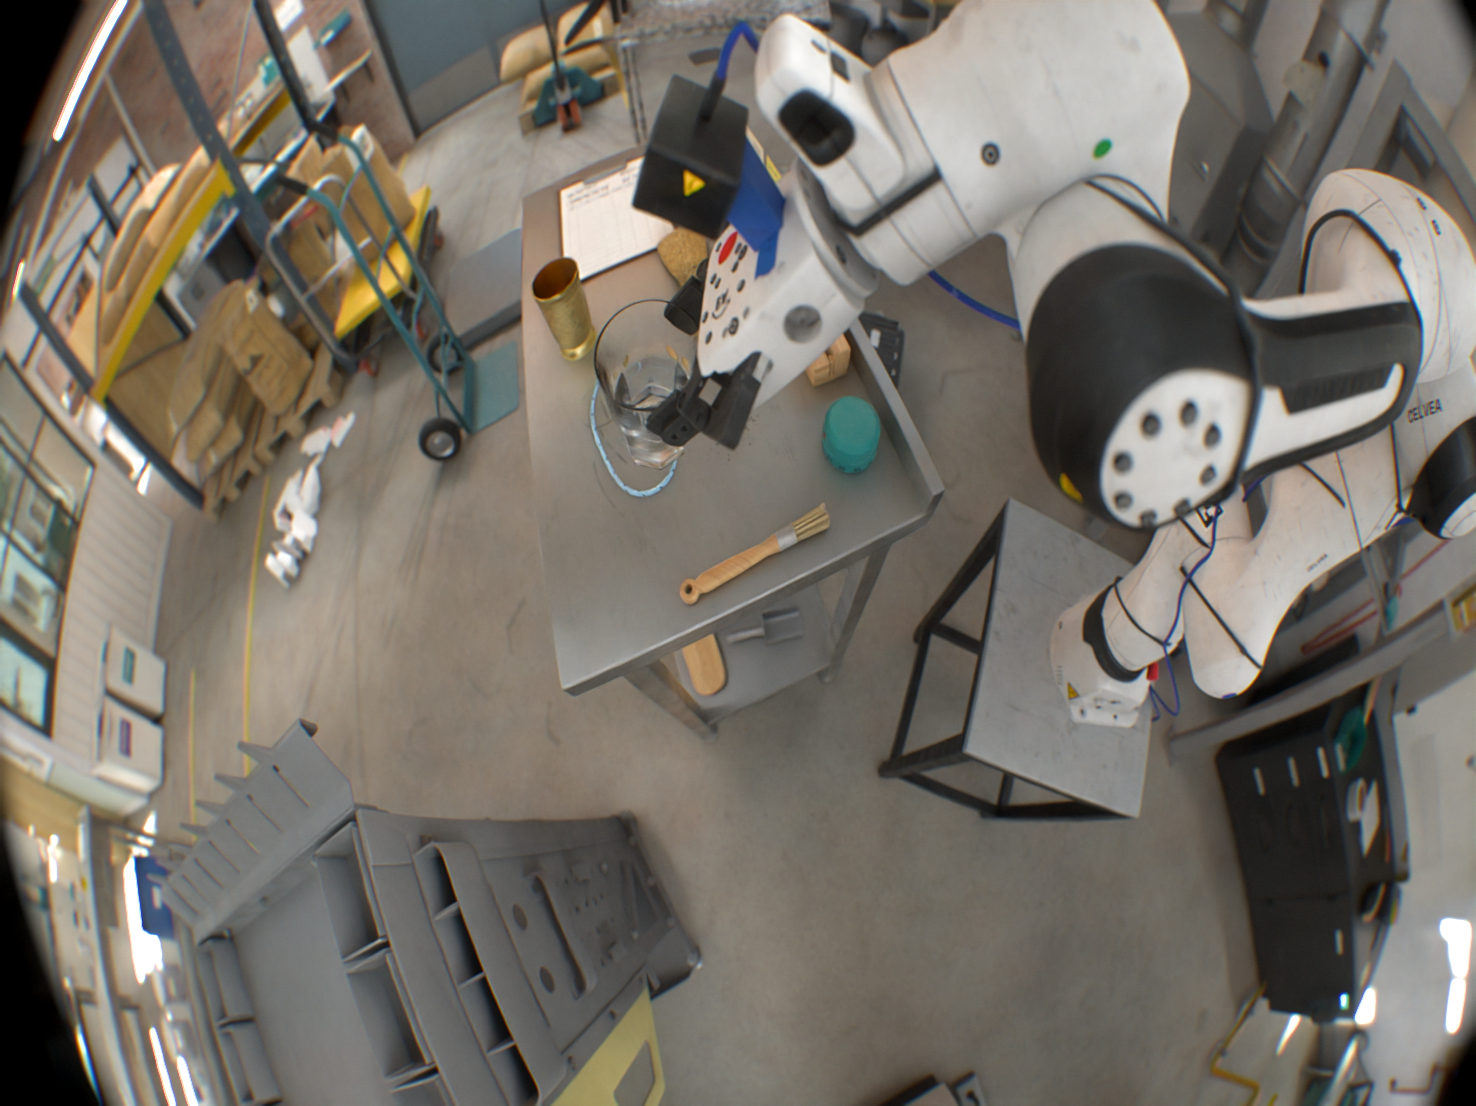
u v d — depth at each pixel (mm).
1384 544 559
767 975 1089
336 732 1284
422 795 1235
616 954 665
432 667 1396
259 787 265
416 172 2803
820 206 220
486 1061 295
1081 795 607
